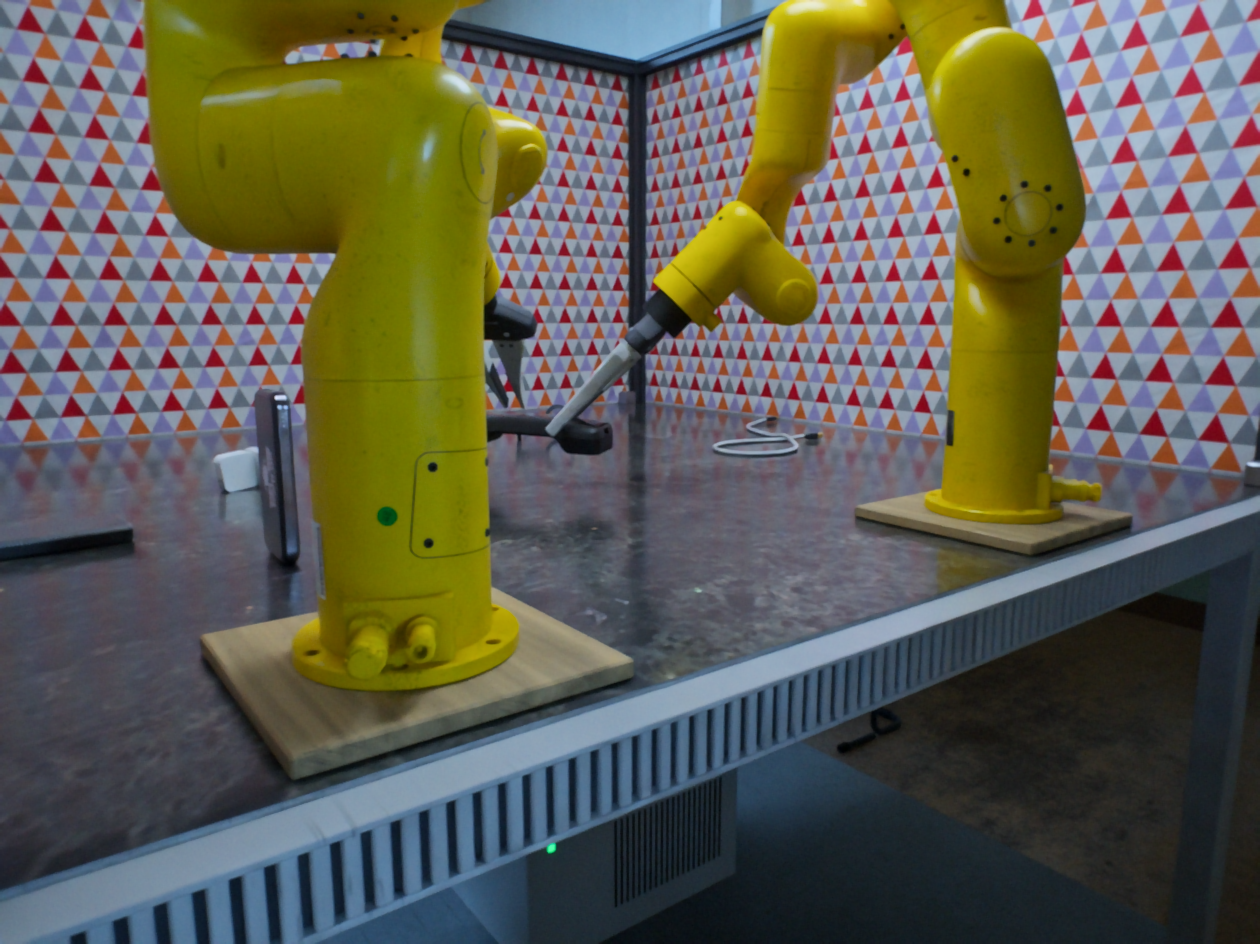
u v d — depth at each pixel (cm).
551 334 191.2
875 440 142.4
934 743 222.9
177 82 42.7
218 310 150.6
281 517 69.6
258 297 154.2
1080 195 69.5
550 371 192.3
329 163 41.1
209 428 152.4
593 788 42.7
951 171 72.3
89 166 136.6
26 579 66.9
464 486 45.9
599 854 116.2
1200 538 83.7
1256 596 107.5
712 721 46.9
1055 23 121.9
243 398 155.0
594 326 197.6
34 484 105.0
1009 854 138.2
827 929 121.3
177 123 42.6
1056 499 80.9
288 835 34.3
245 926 33.1
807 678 51.2
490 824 39.0
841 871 134.0
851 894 128.6
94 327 140.0
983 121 69.8
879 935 120.1
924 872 133.7
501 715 43.5
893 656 55.8
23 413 136.0
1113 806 194.1
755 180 98.3
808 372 164.8
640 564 71.0
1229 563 107.1
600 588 64.7
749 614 59.0
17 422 135.7
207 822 34.7
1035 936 119.8
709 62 177.1
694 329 189.3
